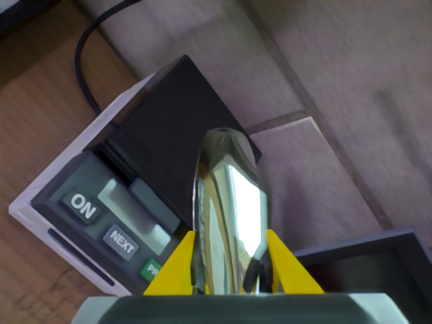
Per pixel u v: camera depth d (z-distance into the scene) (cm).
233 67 38.5
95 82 40.1
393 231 28.9
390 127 34.9
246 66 37.7
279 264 12.7
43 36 37.2
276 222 54.2
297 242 55.3
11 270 31.5
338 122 37.2
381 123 35.1
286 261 12.9
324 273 33.6
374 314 7.0
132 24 40.8
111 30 42.9
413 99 32.0
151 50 42.2
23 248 32.4
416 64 29.9
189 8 36.1
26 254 32.5
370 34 29.9
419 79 30.6
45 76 36.6
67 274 34.5
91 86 39.7
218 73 40.0
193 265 13.8
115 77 41.9
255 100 40.2
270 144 43.8
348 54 31.9
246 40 35.6
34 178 34.1
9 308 30.9
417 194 38.9
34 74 35.9
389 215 42.8
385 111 34.0
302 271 12.0
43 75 36.4
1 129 33.0
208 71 40.4
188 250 14.4
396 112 33.6
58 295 33.7
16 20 35.7
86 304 7.8
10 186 32.7
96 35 41.3
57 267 34.0
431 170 36.1
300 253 33.3
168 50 41.0
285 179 46.9
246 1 33.1
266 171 47.5
